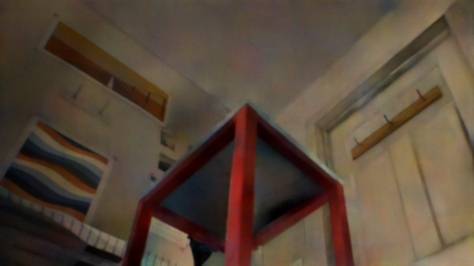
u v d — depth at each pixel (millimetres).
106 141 1677
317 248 1700
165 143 1927
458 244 1345
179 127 2060
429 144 1626
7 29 1562
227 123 765
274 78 2344
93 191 1523
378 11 2084
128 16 2022
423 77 1830
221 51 2196
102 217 1508
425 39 1820
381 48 1997
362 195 1794
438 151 1577
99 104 1737
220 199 943
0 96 1421
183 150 2006
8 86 1460
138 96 1931
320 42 2193
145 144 1833
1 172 1299
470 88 1585
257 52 2214
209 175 880
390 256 1537
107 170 1607
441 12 1748
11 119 1413
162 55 2191
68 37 1769
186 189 909
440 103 1671
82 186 1498
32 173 1381
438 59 1790
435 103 1692
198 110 2243
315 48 2218
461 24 1620
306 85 2393
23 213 922
